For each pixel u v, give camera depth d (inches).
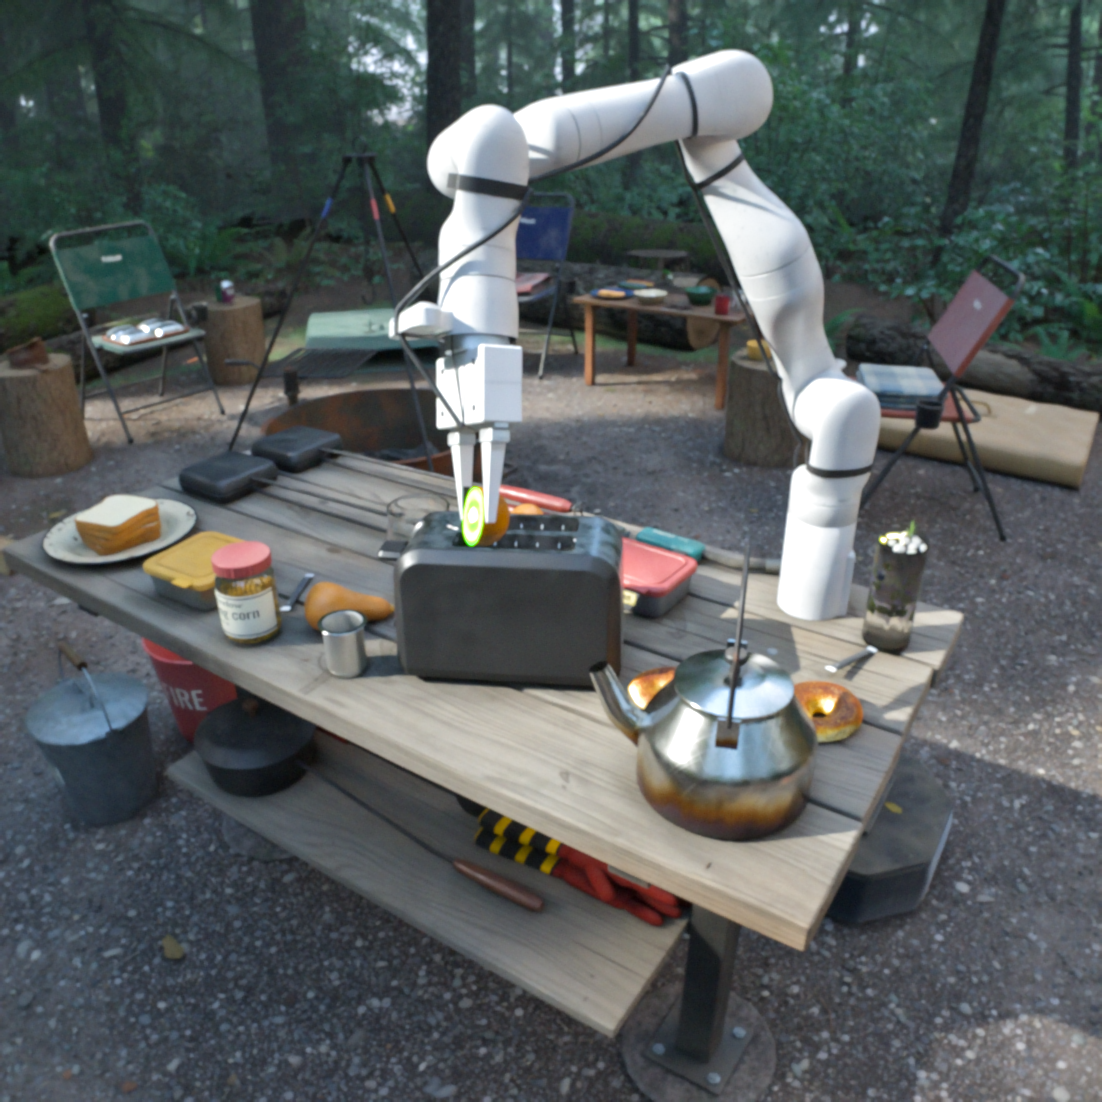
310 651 47.67
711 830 34.95
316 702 43.74
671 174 343.09
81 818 76.62
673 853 34.74
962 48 720.45
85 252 161.13
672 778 34.92
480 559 41.90
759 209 40.33
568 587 41.70
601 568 41.41
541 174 33.11
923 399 115.45
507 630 42.97
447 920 52.26
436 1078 56.33
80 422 152.02
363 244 377.66
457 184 31.12
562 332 232.23
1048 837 74.03
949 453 148.69
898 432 152.30
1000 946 64.37
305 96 391.09
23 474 149.47
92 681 77.78
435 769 40.21
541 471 148.15
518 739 41.09
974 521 130.14
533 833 55.96
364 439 151.87
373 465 71.12
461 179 31.01
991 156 435.48
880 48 535.37
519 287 189.26
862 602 51.52
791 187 322.59
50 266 334.26
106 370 205.20
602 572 41.37
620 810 36.92
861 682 44.57
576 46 585.53
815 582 48.78
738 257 41.46
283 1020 60.15
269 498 65.67
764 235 40.34
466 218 31.46
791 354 45.04
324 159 405.96
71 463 150.64
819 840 35.14
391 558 44.32
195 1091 55.21
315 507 62.65
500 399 31.35
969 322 118.81
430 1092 55.59
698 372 198.39
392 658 47.03
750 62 36.32
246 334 191.89
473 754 40.18
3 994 60.97
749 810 34.29
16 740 87.12
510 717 42.54
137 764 76.16
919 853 66.10
